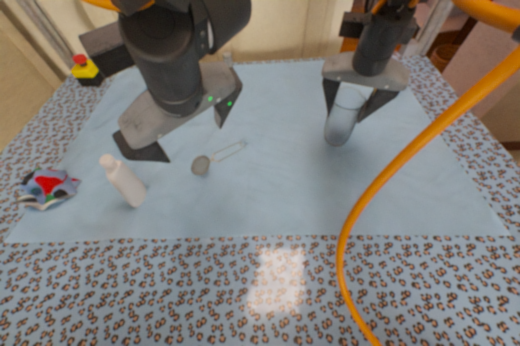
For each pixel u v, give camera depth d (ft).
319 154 1.854
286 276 1.345
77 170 1.906
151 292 1.343
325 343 1.160
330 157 1.830
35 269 1.471
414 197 1.586
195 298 1.309
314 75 2.489
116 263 1.453
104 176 1.855
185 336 1.212
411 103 2.130
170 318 1.262
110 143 2.067
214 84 0.821
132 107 0.757
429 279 1.301
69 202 1.732
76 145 2.074
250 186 1.716
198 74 0.659
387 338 1.161
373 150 1.844
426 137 0.401
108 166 1.360
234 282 1.343
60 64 3.701
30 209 1.718
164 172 1.843
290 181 1.721
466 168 1.700
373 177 1.698
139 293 1.345
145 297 1.331
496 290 1.264
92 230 1.590
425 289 1.274
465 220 1.478
